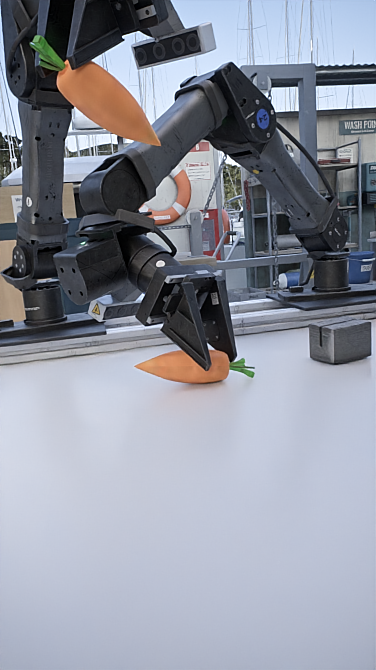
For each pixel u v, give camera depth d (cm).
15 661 24.5
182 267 62.7
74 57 42.8
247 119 72.6
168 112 69.4
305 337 82.2
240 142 76.4
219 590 28.0
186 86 71.2
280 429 48.0
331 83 621.1
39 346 80.7
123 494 38.7
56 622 26.7
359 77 576.0
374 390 56.2
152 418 53.3
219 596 27.5
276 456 42.8
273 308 101.6
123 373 70.3
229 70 70.0
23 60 67.1
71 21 46.6
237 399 56.8
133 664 23.8
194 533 33.2
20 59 67.6
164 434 49.0
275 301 100.8
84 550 32.4
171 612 26.7
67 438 49.9
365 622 25.1
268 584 28.1
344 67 528.9
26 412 58.1
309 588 27.6
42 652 24.9
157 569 30.1
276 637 24.6
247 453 43.7
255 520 34.1
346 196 649.1
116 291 69.4
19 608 27.9
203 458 43.5
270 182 83.4
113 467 43.2
